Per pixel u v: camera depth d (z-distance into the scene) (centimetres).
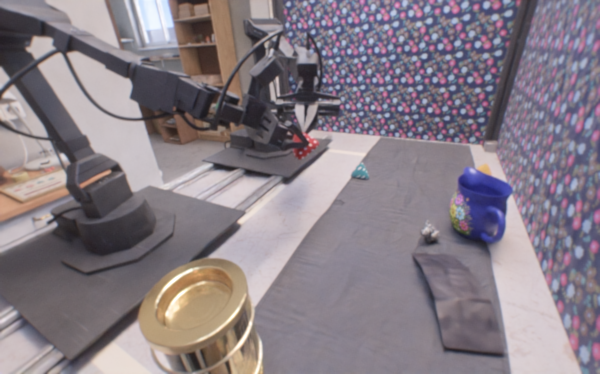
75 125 48.6
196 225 60.2
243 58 39.6
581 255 37.0
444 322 37.6
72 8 125.4
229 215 63.1
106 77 142.6
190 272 30.4
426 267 45.7
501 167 86.1
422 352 36.1
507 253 51.8
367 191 76.8
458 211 53.8
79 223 49.5
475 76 96.7
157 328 24.2
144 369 36.2
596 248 34.2
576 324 35.5
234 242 59.6
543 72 64.1
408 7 97.4
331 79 122.1
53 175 104.1
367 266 50.8
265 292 46.6
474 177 57.6
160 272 47.6
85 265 49.1
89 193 47.6
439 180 80.1
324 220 65.1
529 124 67.3
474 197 50.6
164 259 50.6
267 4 254.9
